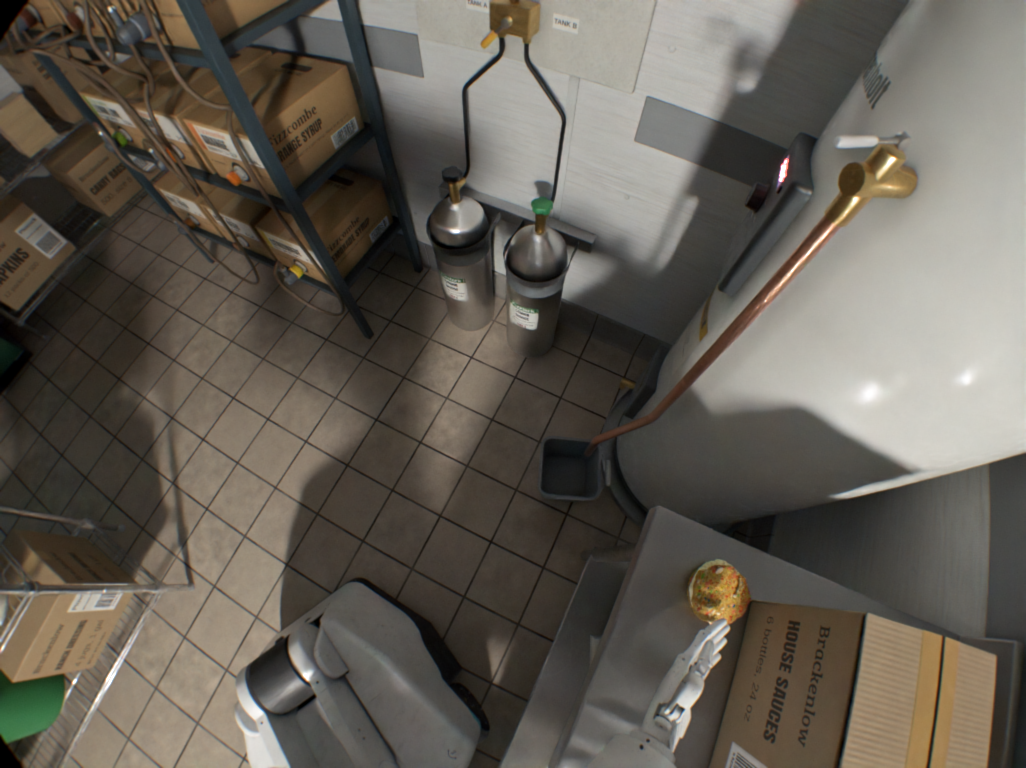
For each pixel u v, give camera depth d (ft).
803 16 1.926
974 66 0.809
